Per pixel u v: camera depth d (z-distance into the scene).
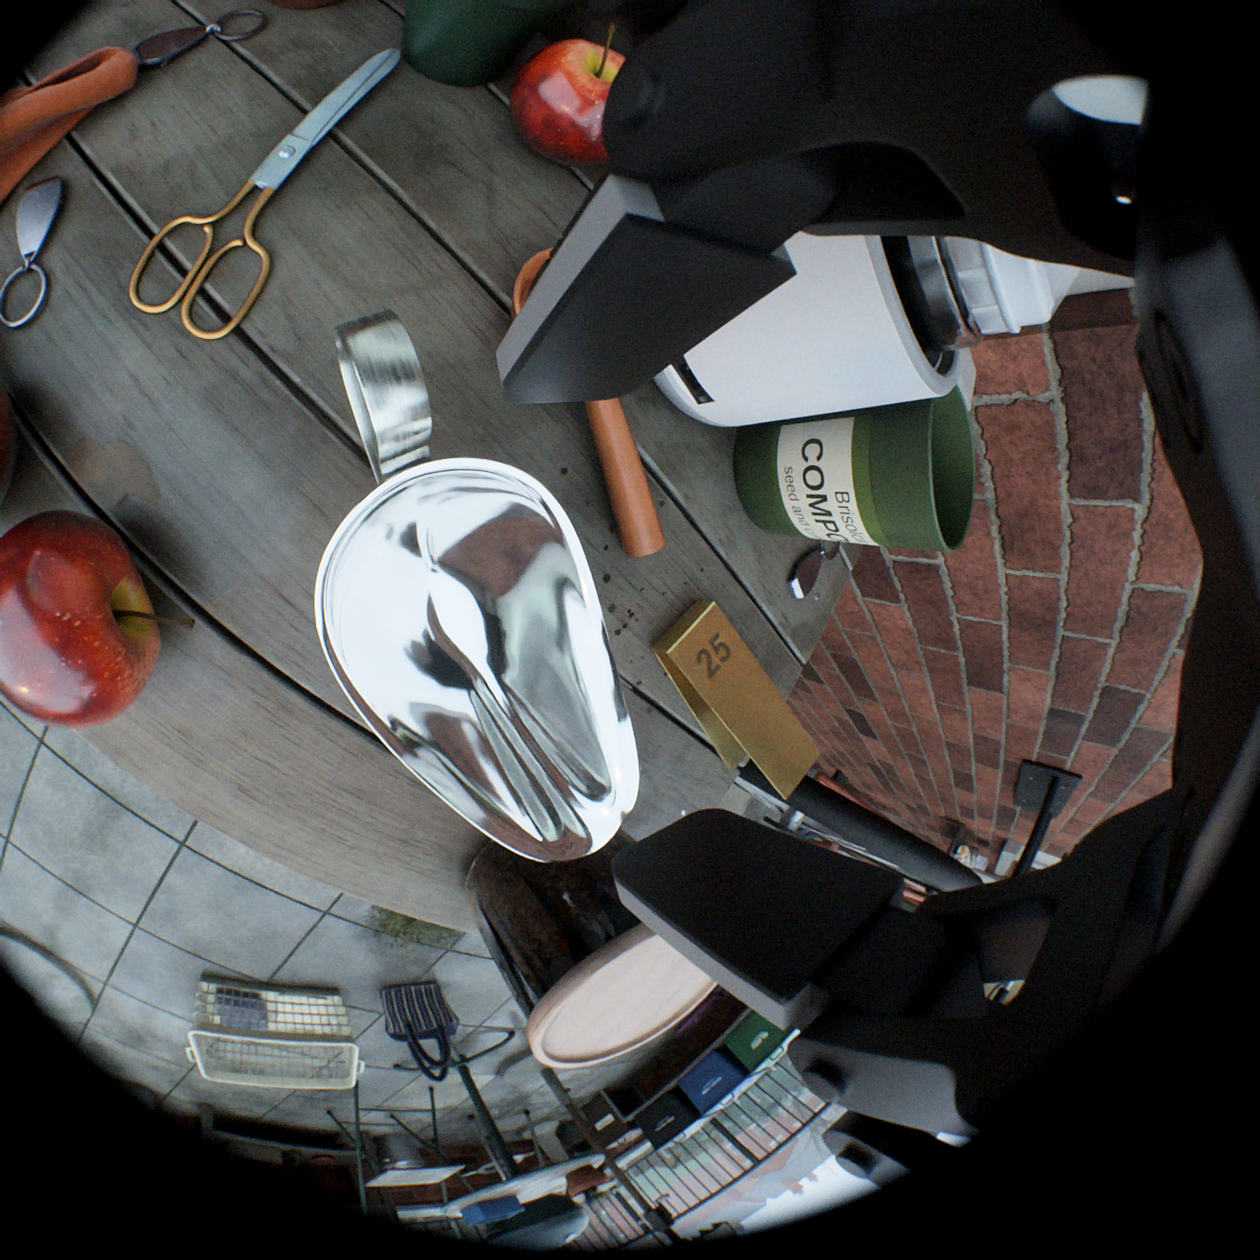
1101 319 0.157
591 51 0.155
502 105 0.202
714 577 0.296
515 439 0.225
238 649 0.166
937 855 0.307
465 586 0.190
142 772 0.137
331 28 0.143
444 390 0.206
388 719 0.138
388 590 0.163
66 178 0.091
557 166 0.223
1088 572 0.276
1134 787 0.355
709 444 0.287
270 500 0.171
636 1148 1.235
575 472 0.242
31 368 0.103
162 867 0.679
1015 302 0.106
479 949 1.138
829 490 0.235
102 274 0.116
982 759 0.710
